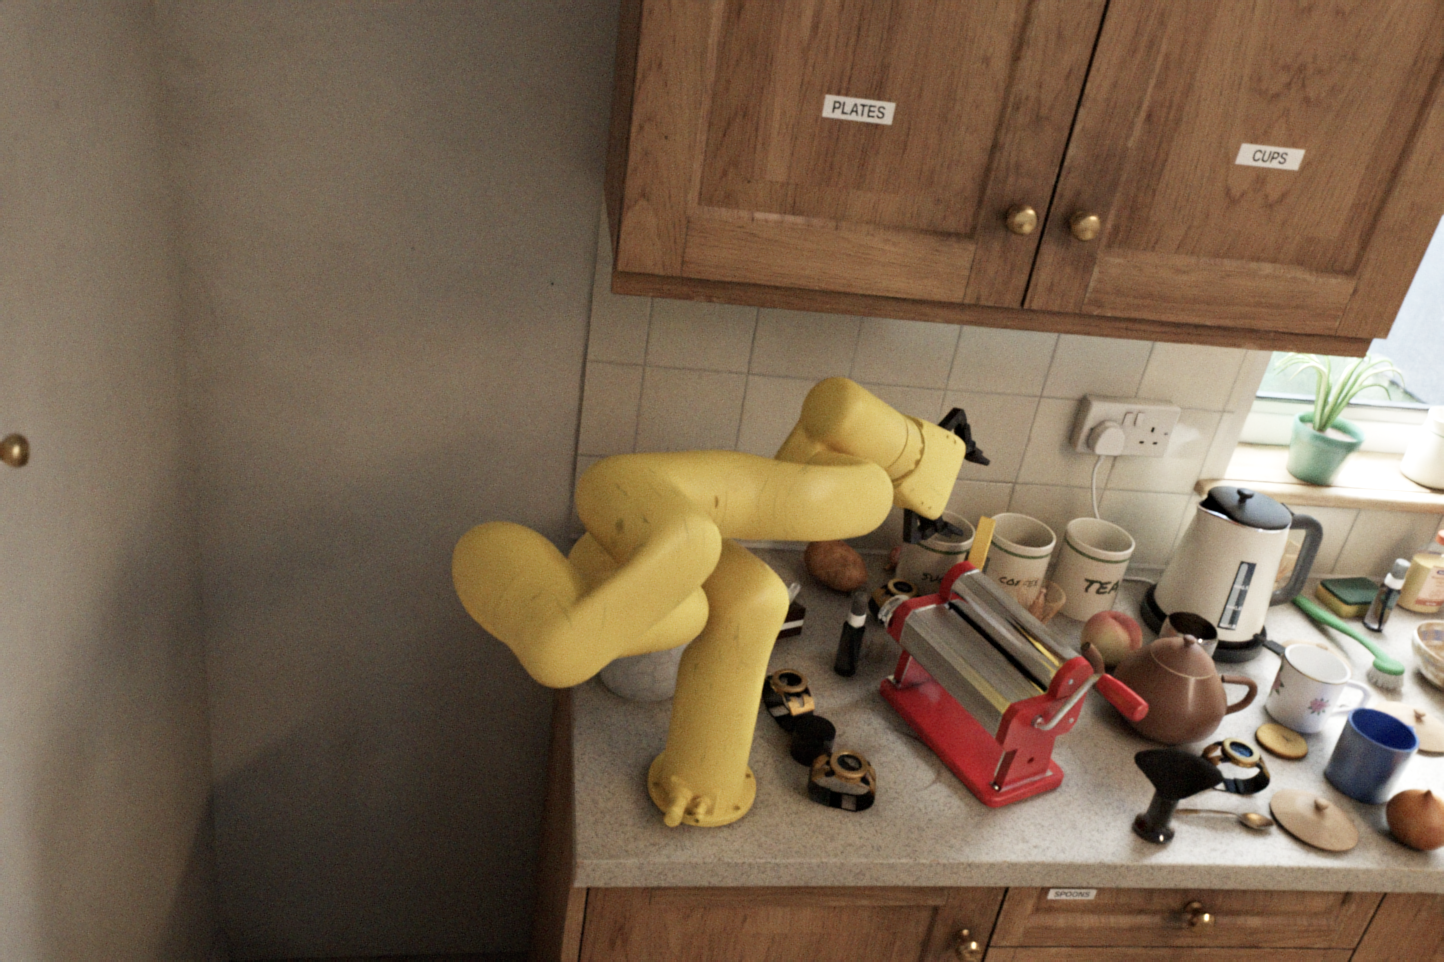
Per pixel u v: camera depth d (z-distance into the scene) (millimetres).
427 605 1870
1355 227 1422
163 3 1423
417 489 1770
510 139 1547
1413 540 2070
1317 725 1678
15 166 1062
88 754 1355
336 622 1862
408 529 1801
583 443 1763
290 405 1680
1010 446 1868
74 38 1182
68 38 1167
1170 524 1984
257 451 1707
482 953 2250
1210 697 1566
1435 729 1706
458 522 1807
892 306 1406
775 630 1272
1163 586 1849
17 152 1065
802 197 1309
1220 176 1363
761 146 1273
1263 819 1510
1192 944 1563
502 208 1588
